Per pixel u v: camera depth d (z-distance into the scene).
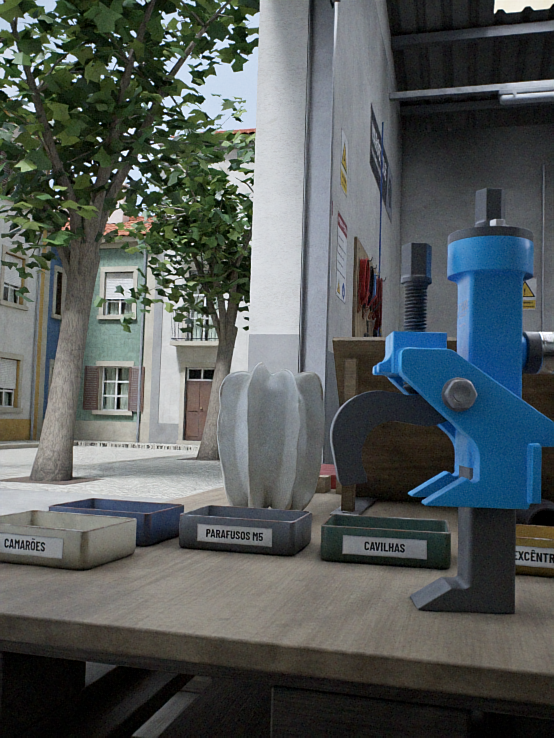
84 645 0.485
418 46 6.002
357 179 4.286
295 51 2.912
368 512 1.119
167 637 0.471
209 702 0.775
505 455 0.528
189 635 0.467
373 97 4.955
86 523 0.745
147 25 9.043
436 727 0.521
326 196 2.892
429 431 1.183
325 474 1.491
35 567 0.651
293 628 0.487
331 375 3.540
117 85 10.389
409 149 7.209
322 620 0.508
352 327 4.161
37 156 8.701
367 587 0.613
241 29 10.282
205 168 11.012
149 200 10.901
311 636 0.470
